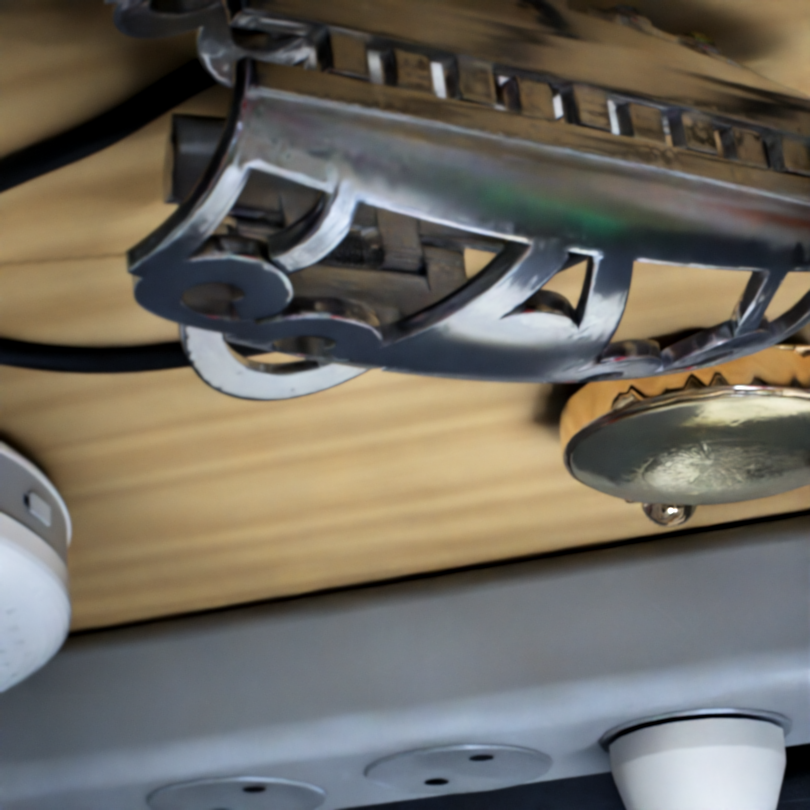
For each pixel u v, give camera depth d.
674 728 0.452
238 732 0.462
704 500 0.398
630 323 0.362
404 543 0.449
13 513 0.371
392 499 0.426
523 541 0.454
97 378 0.362
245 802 0.492
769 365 0.364
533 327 0.242
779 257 0.260
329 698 0.460
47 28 0.264
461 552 0.457
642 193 0.242
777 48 0.287
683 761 0.451
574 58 0.238
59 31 0.265
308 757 0.463
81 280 0.328
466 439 0.401
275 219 0.258
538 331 0.244
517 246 0.234
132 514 0.420
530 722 0.453
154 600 0.467
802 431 0.373
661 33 0.263
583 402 0.372
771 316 0.365
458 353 0.243
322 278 0.259
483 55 0.228
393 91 0.217
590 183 0.237
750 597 0.445
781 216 0.258
